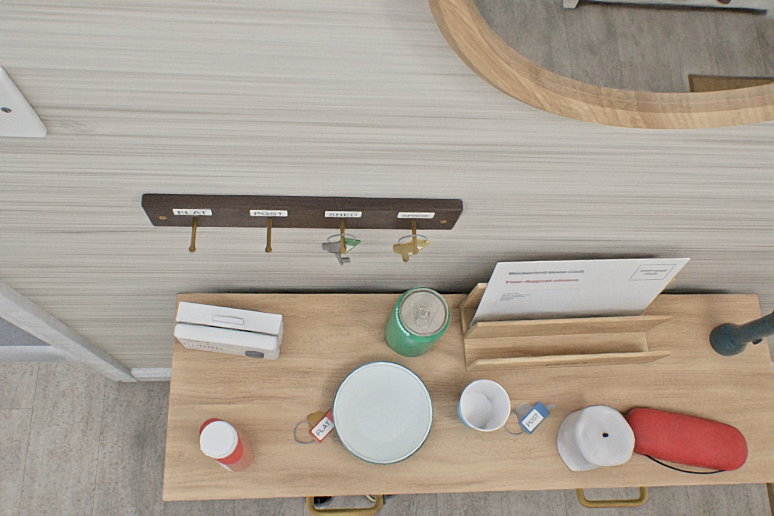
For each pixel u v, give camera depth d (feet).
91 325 3.784
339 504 5.238
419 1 1.322
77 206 2.218
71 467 5.128
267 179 2.062
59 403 5.263
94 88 1.577
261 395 2.885
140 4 1.310
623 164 2.029
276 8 1.331
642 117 1.615
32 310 3.303
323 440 2.852
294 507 5.198
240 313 2.727
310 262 2.830
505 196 2.232
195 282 3.057
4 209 2.226
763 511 5.552
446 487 2.843
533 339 3.058
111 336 4.062
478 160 1.978
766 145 1.938
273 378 2.912
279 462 2.807
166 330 3.949
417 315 2.664
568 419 2.926
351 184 2.112
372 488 2.812
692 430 2.898
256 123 1.746
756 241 2.730
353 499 5.260
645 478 2.939
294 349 2.961
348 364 2.964
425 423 2.865
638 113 1.606
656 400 3.054
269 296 3.024
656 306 3.198
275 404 2.879
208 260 2.771
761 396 3.110
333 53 1.473
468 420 2.924
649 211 2.392
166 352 4.570
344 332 3.007
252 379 2.902
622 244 2.719
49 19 1.345
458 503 5.330
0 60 1.467
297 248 2.661
